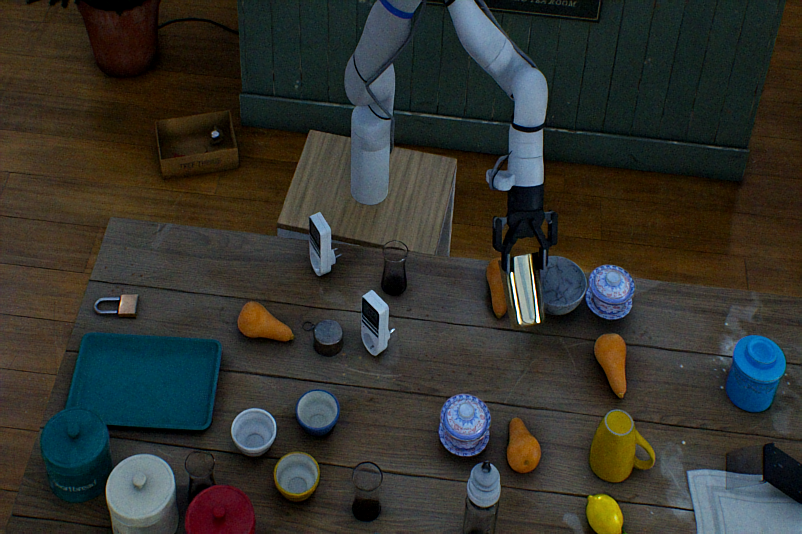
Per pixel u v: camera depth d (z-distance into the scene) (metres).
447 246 3.211
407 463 2.470
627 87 4.067
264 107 4.266
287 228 2.910
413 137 4.275
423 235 2.896
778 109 4.487
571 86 4.089
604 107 4.126
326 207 2.943
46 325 3.737
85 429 2.373
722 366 2.653
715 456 2.506
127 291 2.729
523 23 3.960
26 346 3.684
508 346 2.668
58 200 4.071
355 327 2.687
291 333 2.644
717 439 2.532
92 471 2.351
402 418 2.539
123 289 2.732
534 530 2.383
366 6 3.986
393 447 2.493
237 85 4.468
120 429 2.498
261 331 2.623
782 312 2.756
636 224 4.093
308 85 4.206
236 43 4.619
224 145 4.259
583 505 2.422
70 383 2.566
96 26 4.315
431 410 2.554
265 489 2.420
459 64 4.084
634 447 2.426
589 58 4.014
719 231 4.086
